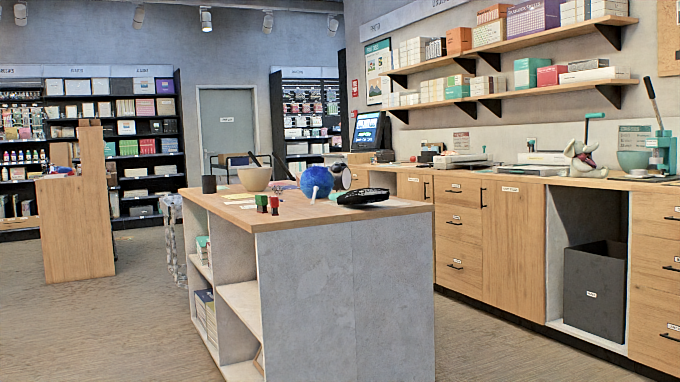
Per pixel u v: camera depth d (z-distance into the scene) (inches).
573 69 118.13
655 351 86.02
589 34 121.65
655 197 84.12
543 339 110.72
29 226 261.03
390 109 188.98
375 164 177.91
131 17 296.20
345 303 69.89
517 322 120.06
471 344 110.25
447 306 135.54
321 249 67.73
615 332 96.48
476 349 107.54
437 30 175.39
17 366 106.96
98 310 143.67
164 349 114.45
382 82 209.86
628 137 114.22
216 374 101.07
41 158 266.19
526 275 112.60
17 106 272.17
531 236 110.36
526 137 142.35
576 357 100.89
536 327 114.68
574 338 105.16
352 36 231.84
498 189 118.47
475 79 146.64
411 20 186.82
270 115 337.37
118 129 285.44
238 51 325.02
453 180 133.37
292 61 341.04
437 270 143.18
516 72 132.46
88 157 176.14
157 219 290.83
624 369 94.43
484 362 101.18
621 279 94.53
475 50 144.65
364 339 71.63
